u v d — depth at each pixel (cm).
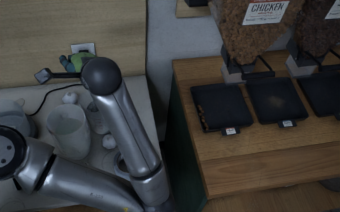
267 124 115.0
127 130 58.3
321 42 89.6
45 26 103.0
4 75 118.0
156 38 120.0
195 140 108.7
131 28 110.6
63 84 126.8
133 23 108.9
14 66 115.2
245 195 179.1
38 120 115.9
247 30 79.6
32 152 58.4
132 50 119.8
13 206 96.9
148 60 129.6
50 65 118.2
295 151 109.0
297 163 106.2
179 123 137.2
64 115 100.1
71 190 60.7
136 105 123.2
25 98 121.4
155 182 62.9
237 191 99.5
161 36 119.7
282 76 130.0
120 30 110.4
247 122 114.4
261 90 124.1
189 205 136.4
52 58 115.4
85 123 95.5
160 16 111.4
